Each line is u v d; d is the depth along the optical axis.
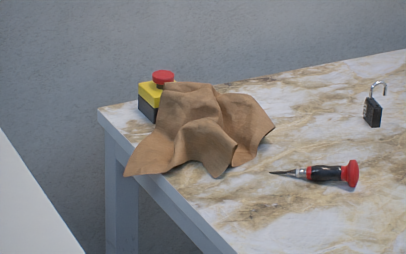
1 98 1.833
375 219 1.546
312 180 1.645
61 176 1.973
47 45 1.834
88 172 2.002
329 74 2.030
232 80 2.085
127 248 1.948
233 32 2.034
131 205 1.908
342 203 1.584
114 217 1.904
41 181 1.955
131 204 1.907
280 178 1.647
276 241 1.480
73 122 1.934
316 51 2.167
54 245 1.272
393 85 1.997
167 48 1.970
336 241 1.487
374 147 1.758
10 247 1.263
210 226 1.514
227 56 2.052
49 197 1.980
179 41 1.977
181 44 1.983
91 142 1.975
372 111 1.813
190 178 1.634
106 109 1.843
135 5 1.892
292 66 2.151
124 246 1.943
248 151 1.713
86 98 1.926
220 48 2.035
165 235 2.175
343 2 2.146
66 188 1.992
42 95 1.874
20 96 1.851
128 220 1.920
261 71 2.114
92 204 2.041
